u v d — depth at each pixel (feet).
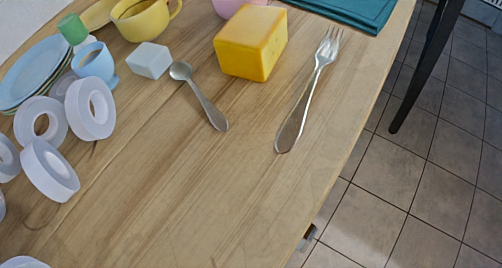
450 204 3.094
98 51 1.011
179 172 0.793
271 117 0.856
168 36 1.215
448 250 2.766
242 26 0.888
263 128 0.837
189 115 0.911
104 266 0.651
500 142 3.398
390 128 3.798
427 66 2.586
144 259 0.655
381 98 4.275
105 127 0.878
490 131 3.549
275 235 0.651
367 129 3.992
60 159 0.793
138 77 1.077
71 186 0.728
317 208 0.678
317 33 1.063
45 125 1.026
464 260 2.630
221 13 1.105
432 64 2.518
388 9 1.064
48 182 0.634
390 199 3.329
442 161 3.466
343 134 0.782
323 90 0.887
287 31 1.095
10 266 0.470
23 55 1.294
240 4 1.033
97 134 0.822
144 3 1.231
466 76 4.269
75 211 0.762
